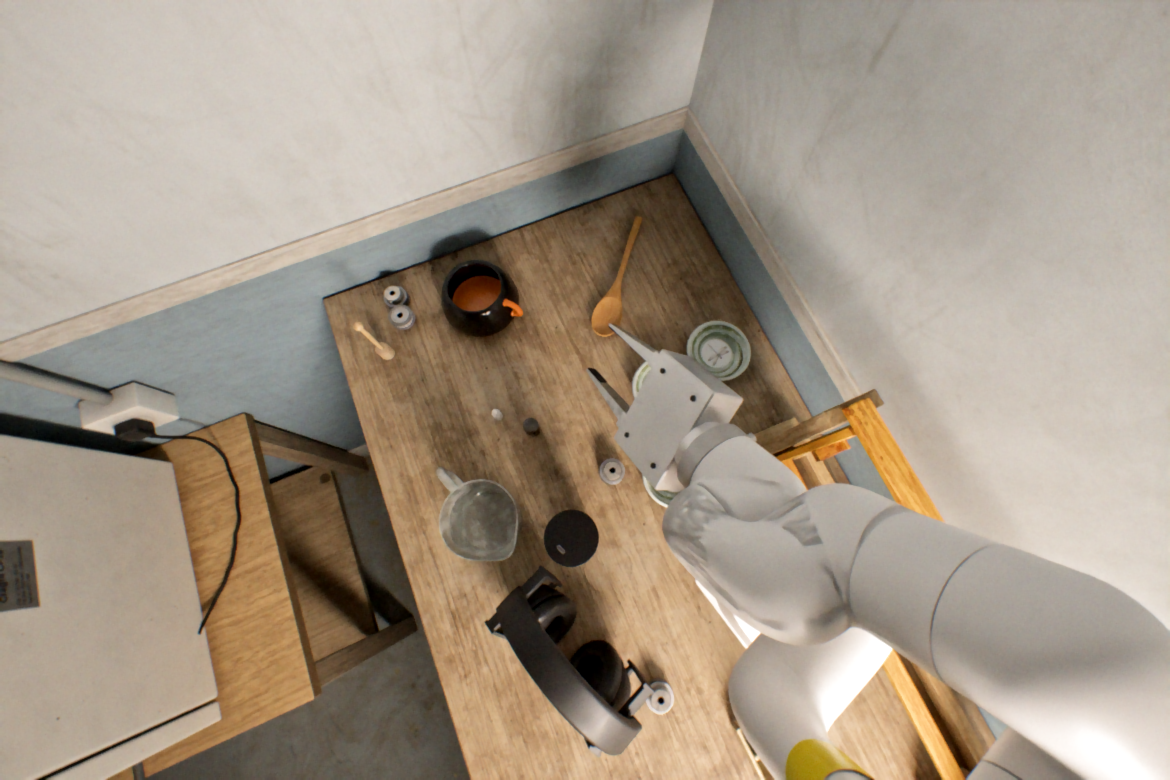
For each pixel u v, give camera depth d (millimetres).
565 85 617
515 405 746
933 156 410
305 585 1333
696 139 746
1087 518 406
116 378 767
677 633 661
